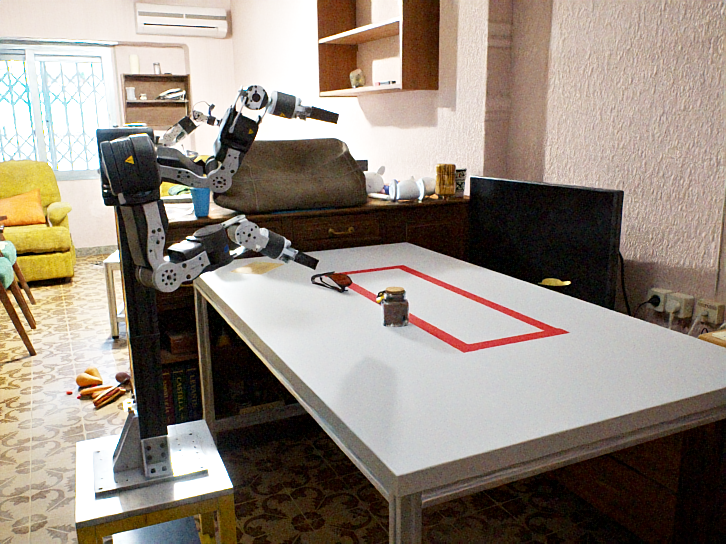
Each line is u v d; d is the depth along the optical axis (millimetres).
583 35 2335
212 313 2670
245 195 2353
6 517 2117
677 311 2075
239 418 2315
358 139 4068
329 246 2504
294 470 2381
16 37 5529
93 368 3213
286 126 5210
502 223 2481
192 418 2453
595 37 2287
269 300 1715
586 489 1950
